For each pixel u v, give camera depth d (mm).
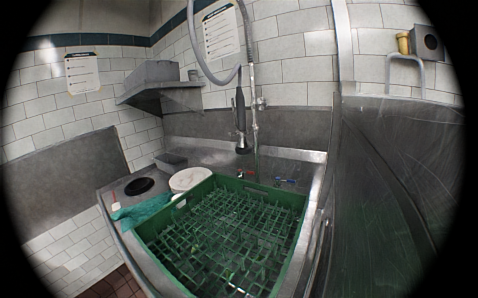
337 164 391
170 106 1019
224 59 644
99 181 773
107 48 678
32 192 387
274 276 419
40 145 439
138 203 684
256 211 583
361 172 158
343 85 336
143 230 441
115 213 595
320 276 201
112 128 830
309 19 384
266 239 443
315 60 437
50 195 485
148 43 919
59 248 473
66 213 563
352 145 229
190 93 731
